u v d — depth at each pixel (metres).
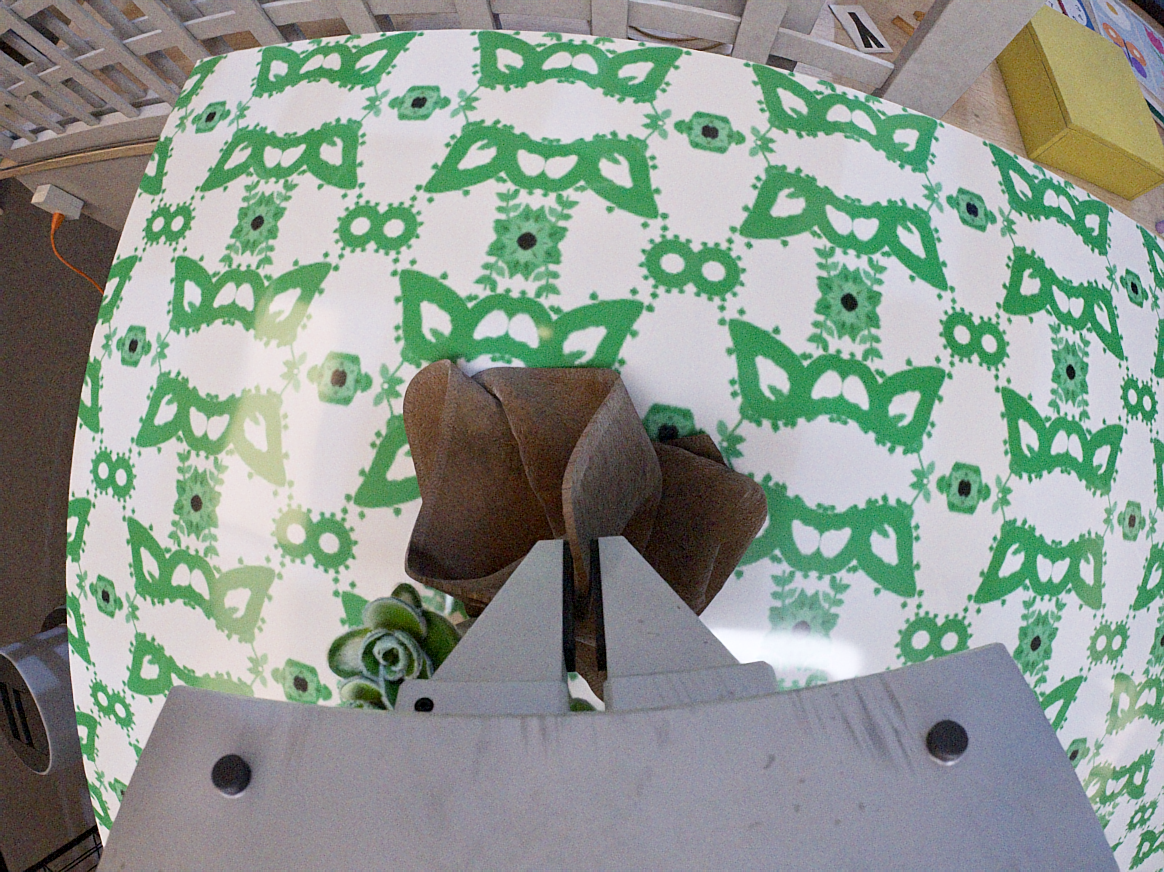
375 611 0.143
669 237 0.215
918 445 0.207
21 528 0.979
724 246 0.214
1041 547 0.202
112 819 0.206
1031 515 0.203
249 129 0.226
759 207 0.215
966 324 0.209
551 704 0.084
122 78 0.428
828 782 0.053
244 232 0.222
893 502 0.206
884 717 0.059
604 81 0.220
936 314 0.210
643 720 0.063
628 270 0.215
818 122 0.217
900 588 0.204
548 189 0.218
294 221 0.221
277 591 0.211
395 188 0.220
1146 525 0.199
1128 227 0.209
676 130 0.218
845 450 0.208
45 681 0.591
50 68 0.363
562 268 0.215
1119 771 0.189
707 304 0.213
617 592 0.111
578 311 0.214
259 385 0.217
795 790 0.053
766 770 0.056
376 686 0.137
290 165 0.223
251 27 0.343
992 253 0.211
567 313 0.214
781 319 0.212
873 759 0.054
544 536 0.198
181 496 0.215
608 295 0.214
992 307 0.209
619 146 0.218
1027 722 0.053
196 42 0.355
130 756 0.208
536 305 0.215
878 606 0.203
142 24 0.343
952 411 0.207
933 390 0.208
